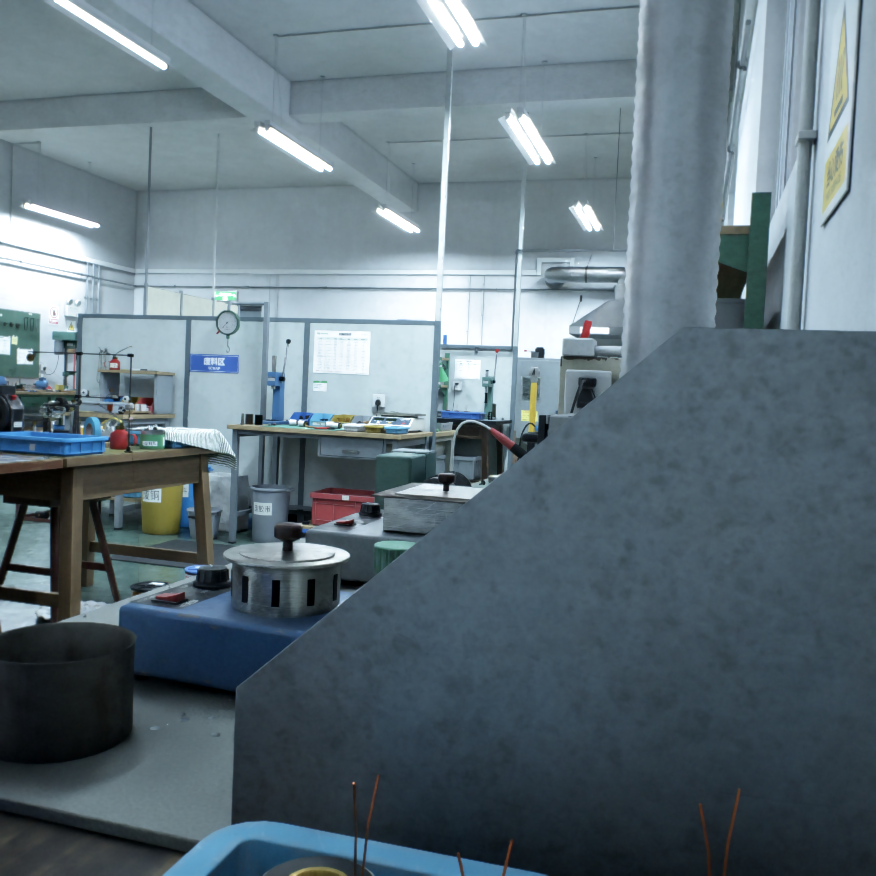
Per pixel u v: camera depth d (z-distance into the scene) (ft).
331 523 3.489
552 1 19.838
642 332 2.380
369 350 19.320
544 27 21.252
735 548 1.154
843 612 1.118
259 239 40.003
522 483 1.235
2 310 34.035
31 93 27.989
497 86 24.039
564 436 1.216
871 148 2.629
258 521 18.214
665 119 2.335
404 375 19.109
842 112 3.158
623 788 1.206
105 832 1.460
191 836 1.422
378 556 1.579
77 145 34.040
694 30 2.306
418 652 1.288
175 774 1.644
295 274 39.529
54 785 1.576
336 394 19.592
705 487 1.163
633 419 1.188
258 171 36.894
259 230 39.989
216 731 1.857
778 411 1.134
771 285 6.165
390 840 1.310
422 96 24.673
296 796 1.354
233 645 2.026
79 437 10.871
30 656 1.893
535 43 22.239
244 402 20.272
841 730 1.123
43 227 36.032
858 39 2.953
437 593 1.277
